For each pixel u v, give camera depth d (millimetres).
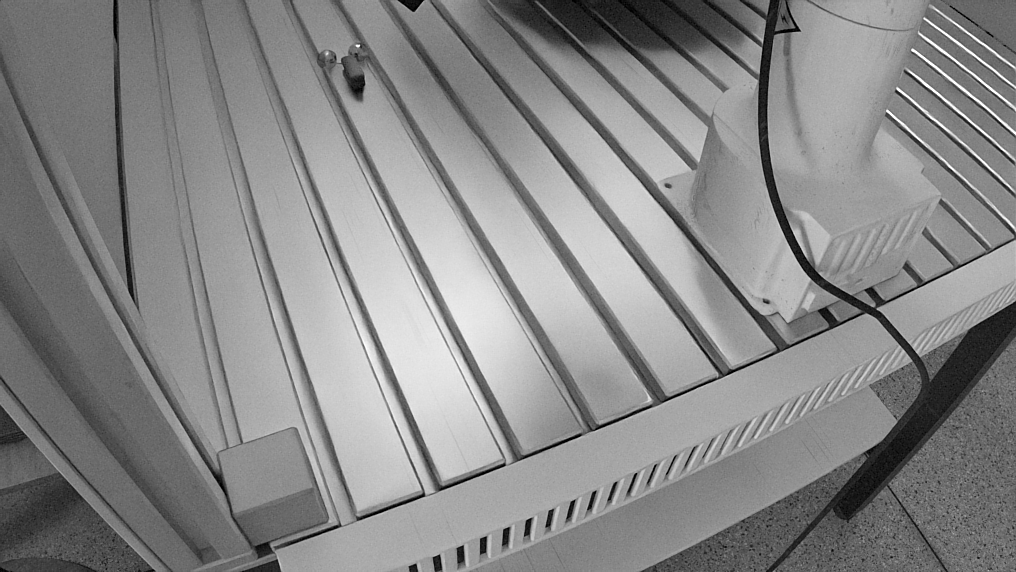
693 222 475
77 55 434
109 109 525
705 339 423
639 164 522
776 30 379
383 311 423
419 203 485
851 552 1163
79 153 381
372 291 433
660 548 933
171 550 294
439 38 630
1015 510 1204
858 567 1144
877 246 407
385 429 372
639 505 975
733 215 431
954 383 886
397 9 666
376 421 375
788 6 362
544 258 456
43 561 883
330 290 433
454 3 676
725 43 649
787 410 411
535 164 516
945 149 562
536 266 451
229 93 568
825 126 381
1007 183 538
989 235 492
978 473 1261
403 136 533
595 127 563
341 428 371
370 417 376
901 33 334
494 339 413
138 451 252
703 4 701
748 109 433
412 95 569
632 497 397
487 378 395
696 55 630
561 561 919
